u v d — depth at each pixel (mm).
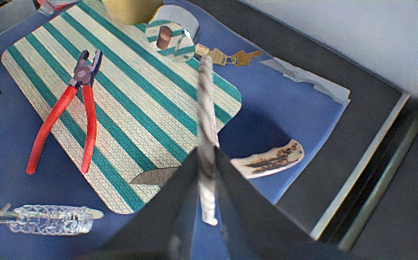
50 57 344
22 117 302
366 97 288
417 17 231
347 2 274
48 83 321
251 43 338
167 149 265
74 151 270
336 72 308
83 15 386
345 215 257
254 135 271
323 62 317
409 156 250
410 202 228
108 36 357
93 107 287
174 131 275
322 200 235
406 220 220
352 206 256
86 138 267
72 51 347
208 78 97
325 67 313
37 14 404
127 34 357
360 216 228
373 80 299
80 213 197
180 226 62
